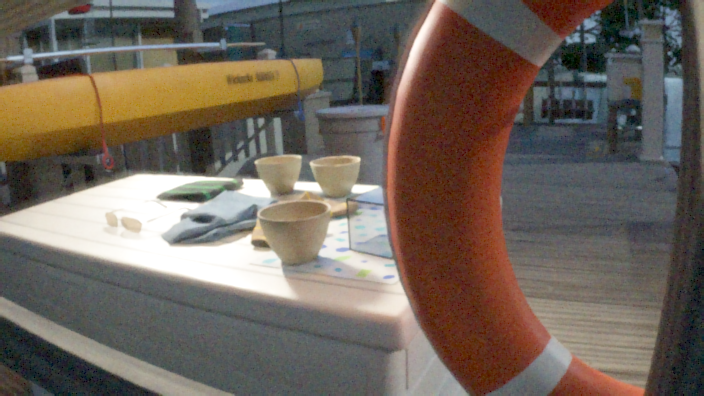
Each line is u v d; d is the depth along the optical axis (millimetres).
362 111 3182
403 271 464
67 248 820
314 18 10668
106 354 474
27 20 569
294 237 659
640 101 4055
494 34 363
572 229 2403
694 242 230
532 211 2746
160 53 9890
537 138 5265
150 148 2793
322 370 604
